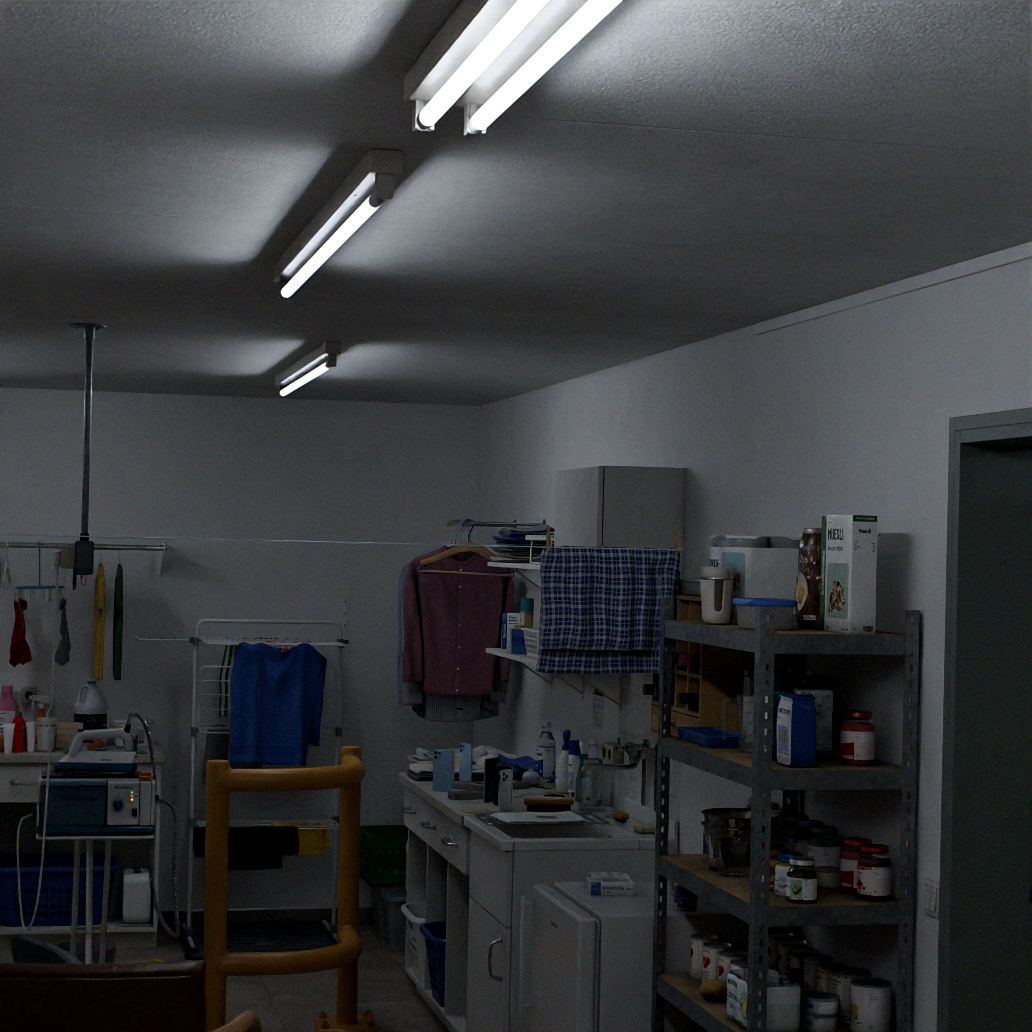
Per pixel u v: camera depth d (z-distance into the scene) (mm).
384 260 4863
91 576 9505
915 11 2519
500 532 8341
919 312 4899
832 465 5423
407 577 8745
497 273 5049
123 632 9537
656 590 5865
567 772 7775
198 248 4733
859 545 4838
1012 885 4657
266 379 8581
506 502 9313
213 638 9364
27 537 9441
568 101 3075
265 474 9692
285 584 9711
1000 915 4650
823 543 5004
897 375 5018
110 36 2740
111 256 4903
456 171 3676
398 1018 7870
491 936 6725
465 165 3616
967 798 4633
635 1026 5519
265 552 9690
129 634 9544
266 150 3519
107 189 3954
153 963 4183
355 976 7628
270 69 2911
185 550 9605
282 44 2762
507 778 7254
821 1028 4858
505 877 6544
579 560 5781
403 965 8859
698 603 5728
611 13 2562
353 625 9784
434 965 7687
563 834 7122
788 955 5373
